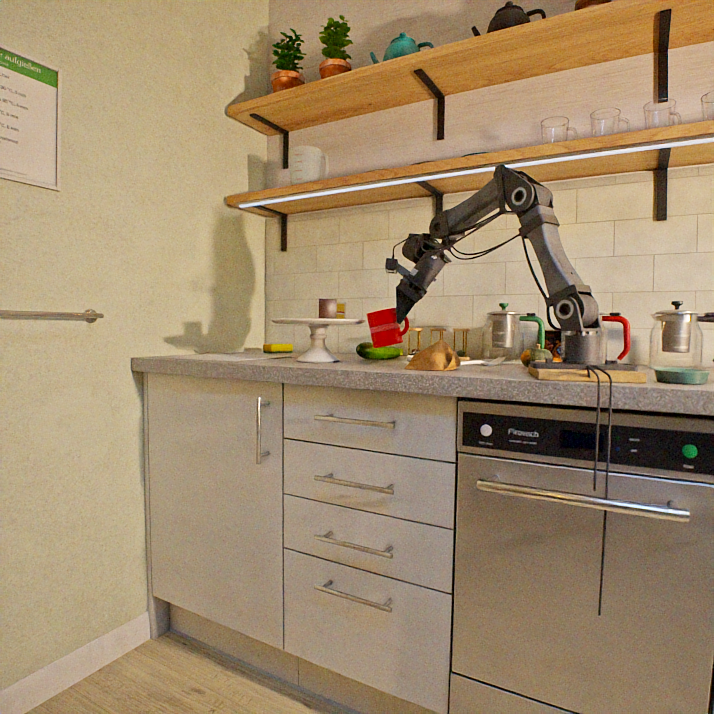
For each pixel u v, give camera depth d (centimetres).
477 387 95.7
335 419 111.6
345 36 164.5
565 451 90.2
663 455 82.4
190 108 163.4
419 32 163.7
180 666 142.3
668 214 130.0
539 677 94.0
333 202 173.8
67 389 131.2
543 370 91.6
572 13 118.6
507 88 150.4
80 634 135.4
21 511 121.4
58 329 128.5
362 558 114.6
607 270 138.0
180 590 146.6
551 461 91.6
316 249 186.4
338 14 178.9
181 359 140.6
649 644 84.4
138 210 148.1
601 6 115.3
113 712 123.3
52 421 127.9
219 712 124.8
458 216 118.6
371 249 174.9
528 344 149.6
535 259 147.6
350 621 116.9
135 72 144.8
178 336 163.1
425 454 105.9
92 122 134.1
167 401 145.9
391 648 111.7
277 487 126.3
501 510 96.8
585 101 139.7
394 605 110.9
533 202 102.5
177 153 159.7
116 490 144.7
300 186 160.8
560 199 143.4
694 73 126.1
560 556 91.5
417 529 107.4
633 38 124.3
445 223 121.8
